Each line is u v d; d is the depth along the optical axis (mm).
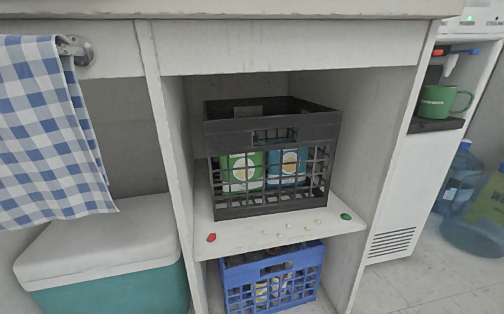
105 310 640
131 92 800
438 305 737
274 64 324
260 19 296
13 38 209
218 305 763
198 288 493
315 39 321
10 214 272
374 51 347
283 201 622
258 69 322
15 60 212
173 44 287
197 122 926
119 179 961
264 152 500
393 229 801
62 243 590
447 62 608
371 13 297
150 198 783
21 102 227
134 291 630
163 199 774
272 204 569
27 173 258
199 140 961
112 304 635
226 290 619
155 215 690
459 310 720
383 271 864
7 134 236
